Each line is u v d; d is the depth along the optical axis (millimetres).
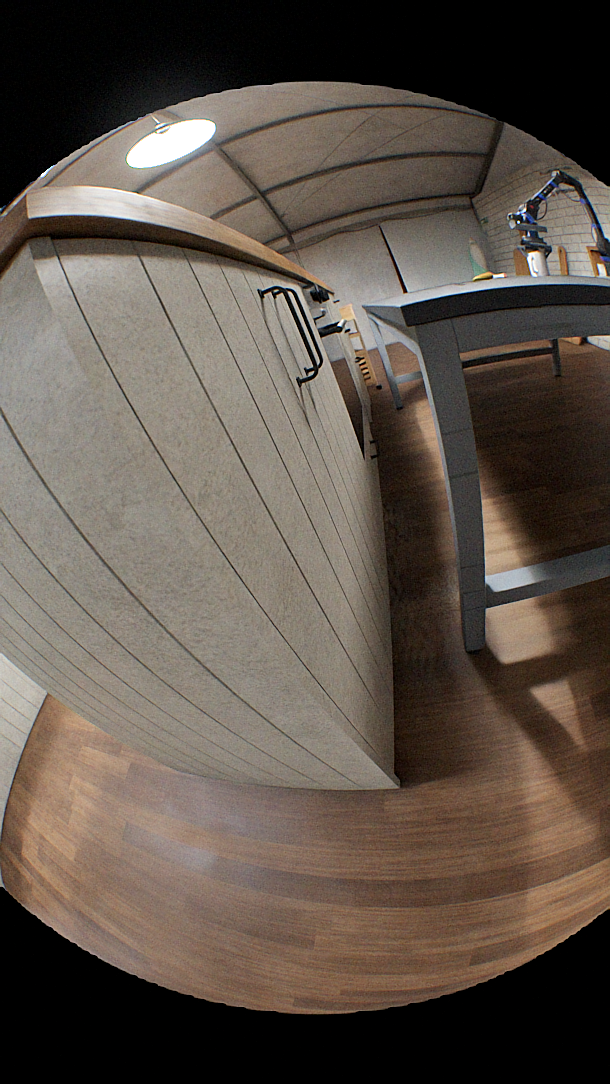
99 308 119
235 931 371
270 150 1596
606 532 801
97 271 113
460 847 428
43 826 634
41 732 1025
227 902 440
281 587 269
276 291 431
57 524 175
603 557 530
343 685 365
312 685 284
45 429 131
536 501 1030
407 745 642
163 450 163
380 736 488
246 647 234
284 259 525
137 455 144
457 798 511
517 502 1065
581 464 1065
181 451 178
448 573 965
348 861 480
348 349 1645
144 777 765
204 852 557
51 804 717
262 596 236
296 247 3609
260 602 232
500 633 751
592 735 464
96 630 257
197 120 363
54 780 806
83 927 275
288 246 3587
